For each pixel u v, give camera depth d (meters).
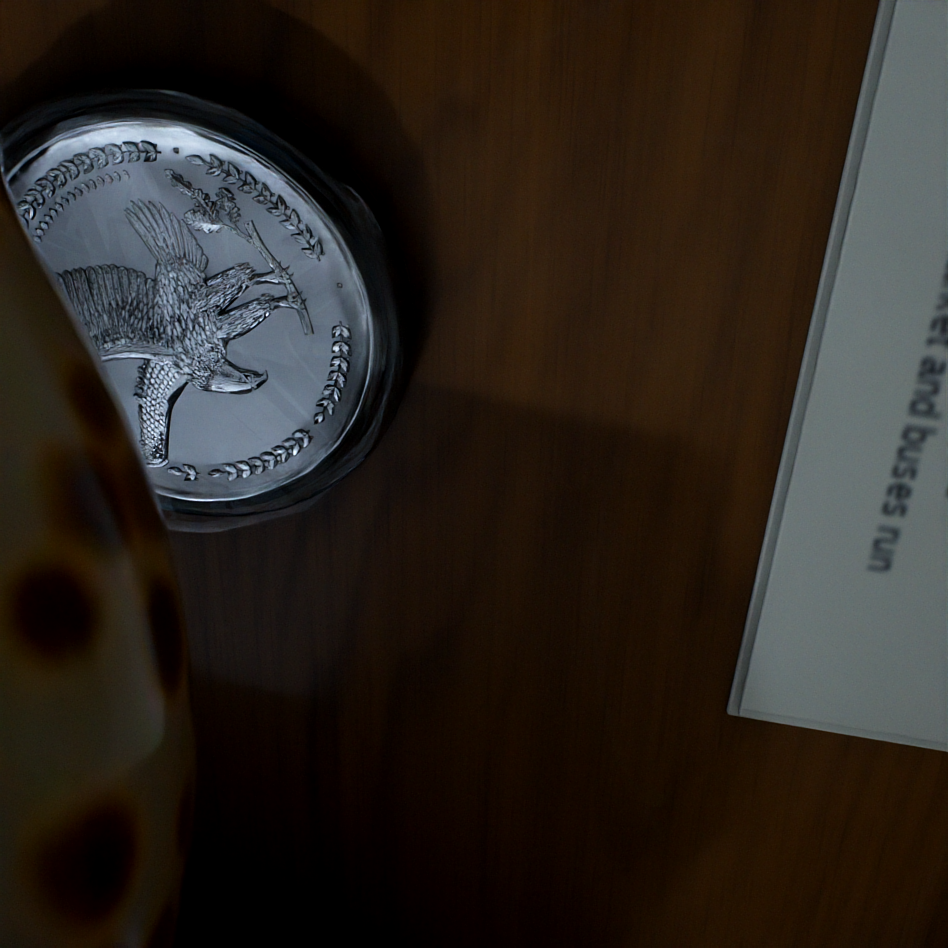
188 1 0.127
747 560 0.147
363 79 0.128
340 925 0.185
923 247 0.124
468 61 0.126
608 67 0.124
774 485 0.142
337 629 0.160
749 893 0.170
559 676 0.158
